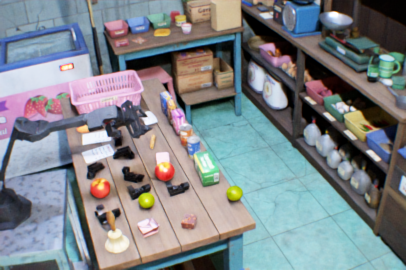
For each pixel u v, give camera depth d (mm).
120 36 3262
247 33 3858
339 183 2811
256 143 3362
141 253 1510
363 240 2509
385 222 2391
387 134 2520
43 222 1720
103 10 3329
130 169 1897
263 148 3306
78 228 2145
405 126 2106
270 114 3540
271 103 3557
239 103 3625
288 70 3287
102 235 1587
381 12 2684
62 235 1659
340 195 2831
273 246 2525
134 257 1496
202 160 1806
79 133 2146
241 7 3533
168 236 1571
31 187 1901
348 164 2793
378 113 2726
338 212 2714
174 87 3690
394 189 2258
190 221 1592
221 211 1662
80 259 2508
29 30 3203
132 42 3156
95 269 2445
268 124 3566
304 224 2651
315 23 2920
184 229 1595
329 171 2915
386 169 2314
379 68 2402
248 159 3207
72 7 3233
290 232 2606
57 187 1895
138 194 1738
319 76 3175
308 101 2935
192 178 1828
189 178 1829
